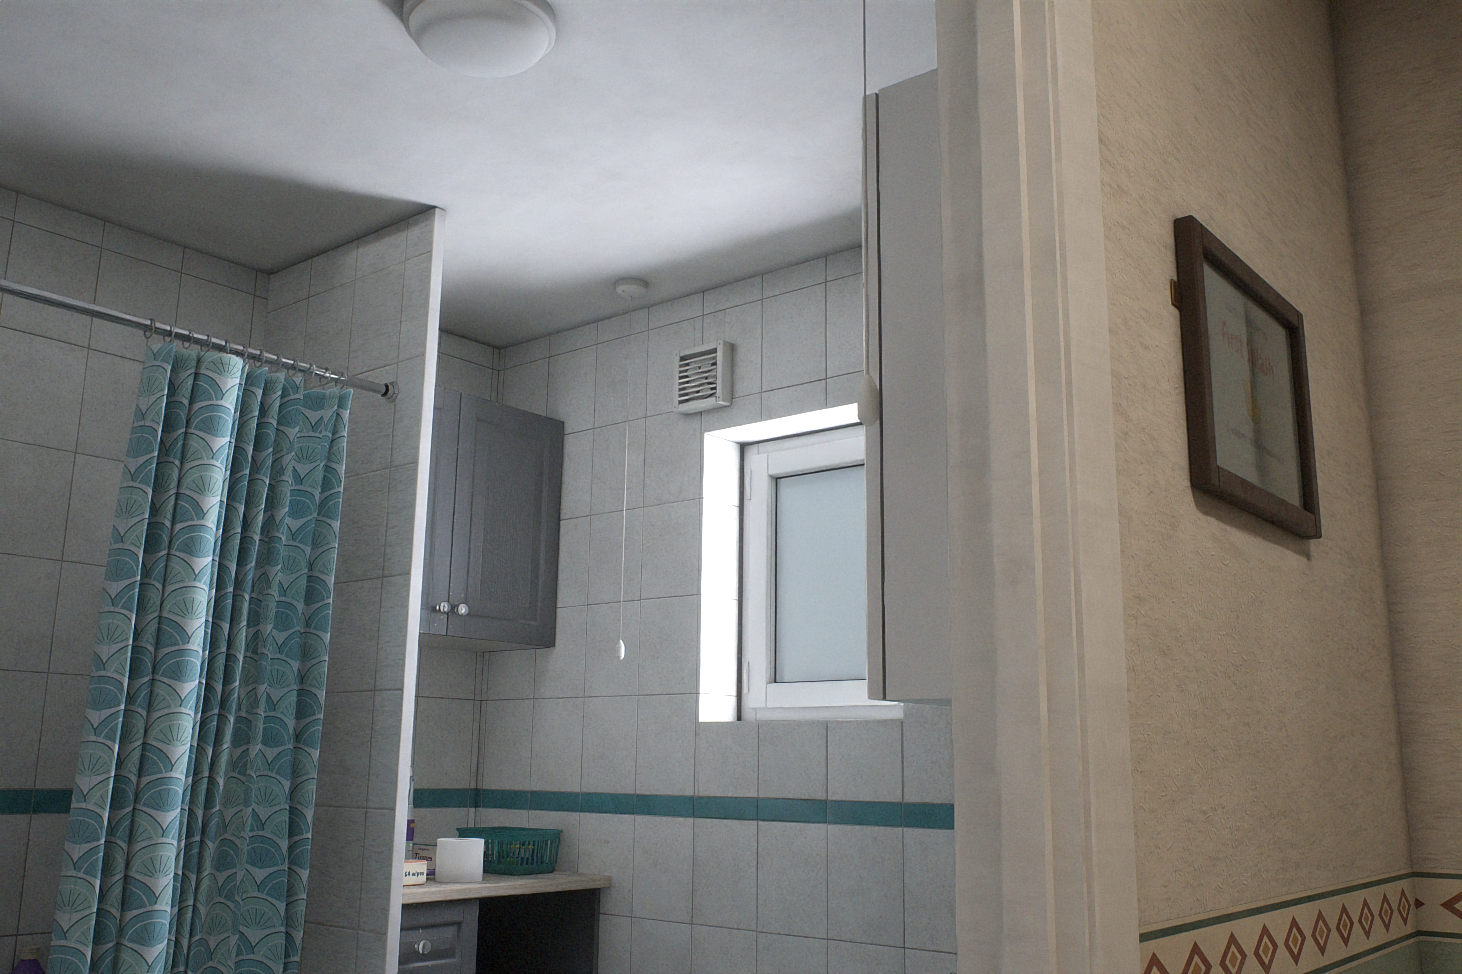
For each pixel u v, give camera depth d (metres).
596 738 3.495
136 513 2.464
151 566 2.489
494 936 3.583
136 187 2.933
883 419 1.259
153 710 2.444
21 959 2.736
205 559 2.524
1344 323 1.767
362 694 2.864
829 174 2.826
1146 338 1.179
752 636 3.393
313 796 2.663
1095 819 0.951
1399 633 1.743
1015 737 0.981
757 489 3.470
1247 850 1.215
